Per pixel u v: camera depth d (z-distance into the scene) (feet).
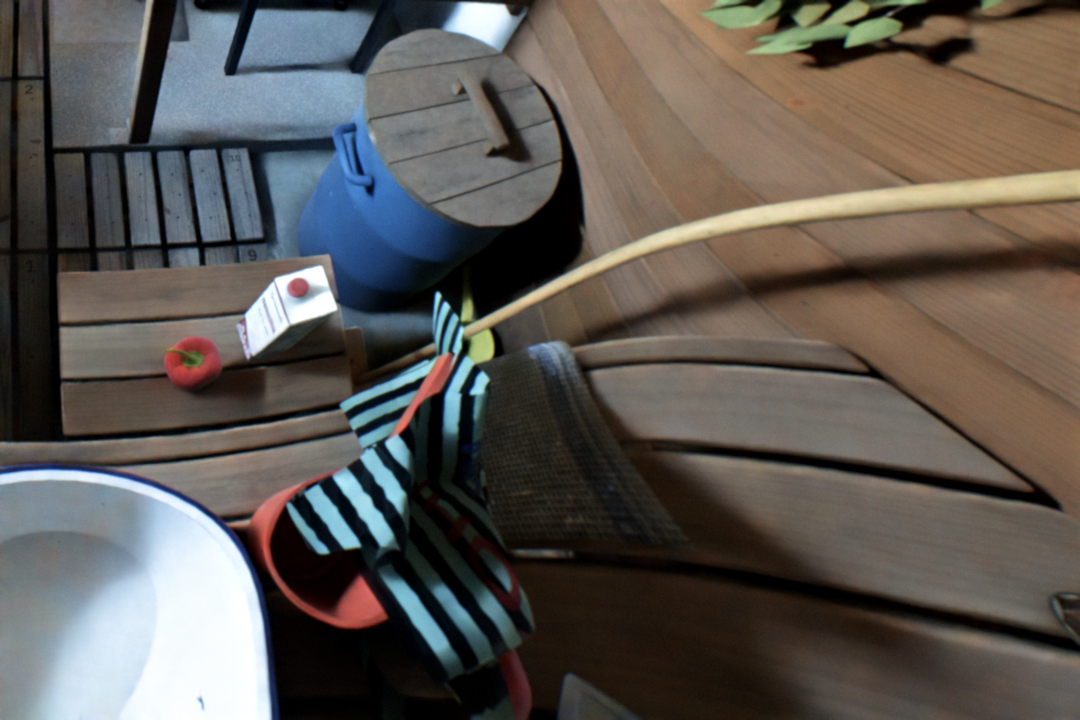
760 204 2.172
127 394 2.898
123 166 4.990
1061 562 1.720
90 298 3.213
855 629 1.574
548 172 2.996
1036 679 1.578
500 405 1.840
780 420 1.844
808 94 2.052
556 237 3.312
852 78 1.973
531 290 3.504
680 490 1.698
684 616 1.535
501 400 1.849
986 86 1.805
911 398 1.959
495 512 1.626
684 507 1.673
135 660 1.402
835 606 1.599
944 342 1.895
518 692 1.276
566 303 3.124
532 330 3.415
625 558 2.760
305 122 5.046
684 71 2.420
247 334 2.945
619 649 1.483
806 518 1.695
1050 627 1.639
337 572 1.496
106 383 2.935
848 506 1.726
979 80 1.816
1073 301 1.750
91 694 1.359
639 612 1.527
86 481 1.507
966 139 1.826
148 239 4.471
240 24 4.821
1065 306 1.758
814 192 2.050
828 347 2.006
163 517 1.516
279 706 1.399
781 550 1.644
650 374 1.905
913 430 1.870
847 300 2.018
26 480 1.505
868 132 1.951
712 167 2.310
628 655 1.479
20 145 4.920
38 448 1.870
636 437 1.778
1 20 5.666
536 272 3.479
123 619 1.468
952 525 1.735
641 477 1.695
